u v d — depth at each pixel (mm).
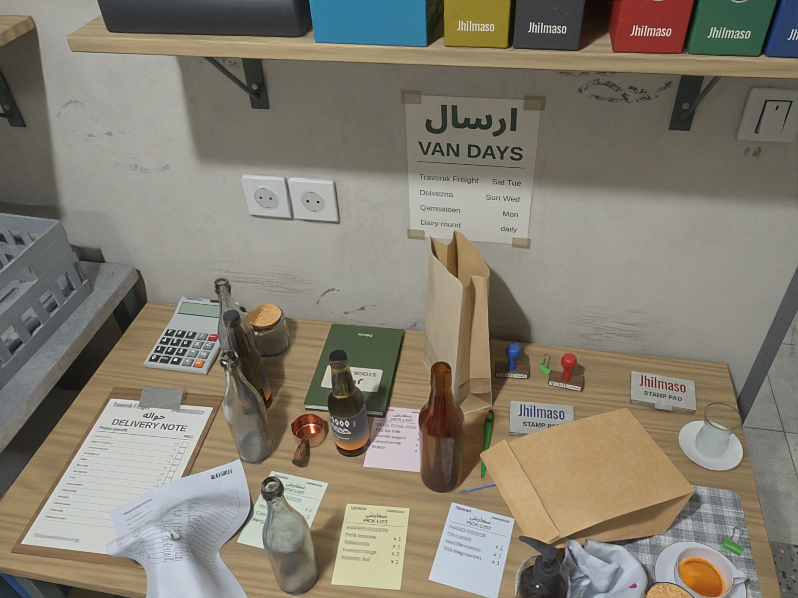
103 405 1208
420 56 725
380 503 1037
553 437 976
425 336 1225
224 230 1279
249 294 1383
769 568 935
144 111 1136
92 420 1187
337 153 1117
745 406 1313
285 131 1108
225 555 981
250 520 1022
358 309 1350
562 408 1150
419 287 1279
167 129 1151
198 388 1236
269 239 1272
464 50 712
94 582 957
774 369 2222
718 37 658
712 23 651
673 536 975
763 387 2164
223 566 964
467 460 1092
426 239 1199
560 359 1258
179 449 1126
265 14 744
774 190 1010
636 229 1102
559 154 1040
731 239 1080
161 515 988
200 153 1171
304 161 1140
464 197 1123
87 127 1181
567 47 692
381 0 696
